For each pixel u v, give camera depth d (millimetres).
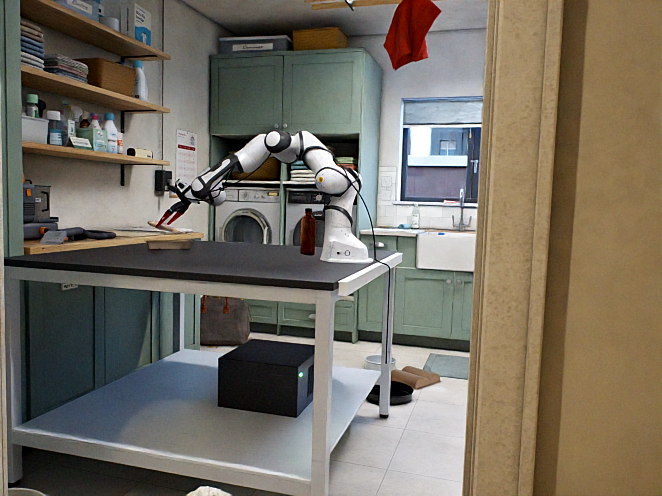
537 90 690
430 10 2992
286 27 4754
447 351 4306
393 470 2355
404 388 3346
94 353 2725
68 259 2083
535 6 684
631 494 710
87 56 3286
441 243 4231
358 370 2961
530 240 705
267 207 4638
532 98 693
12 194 2214
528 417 716
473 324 811
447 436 2720
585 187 701
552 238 716
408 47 2980
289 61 4421
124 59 3604
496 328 725
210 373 2833
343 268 2068
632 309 695
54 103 3065
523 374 719
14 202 2225
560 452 732
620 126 684
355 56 4263
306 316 4541
